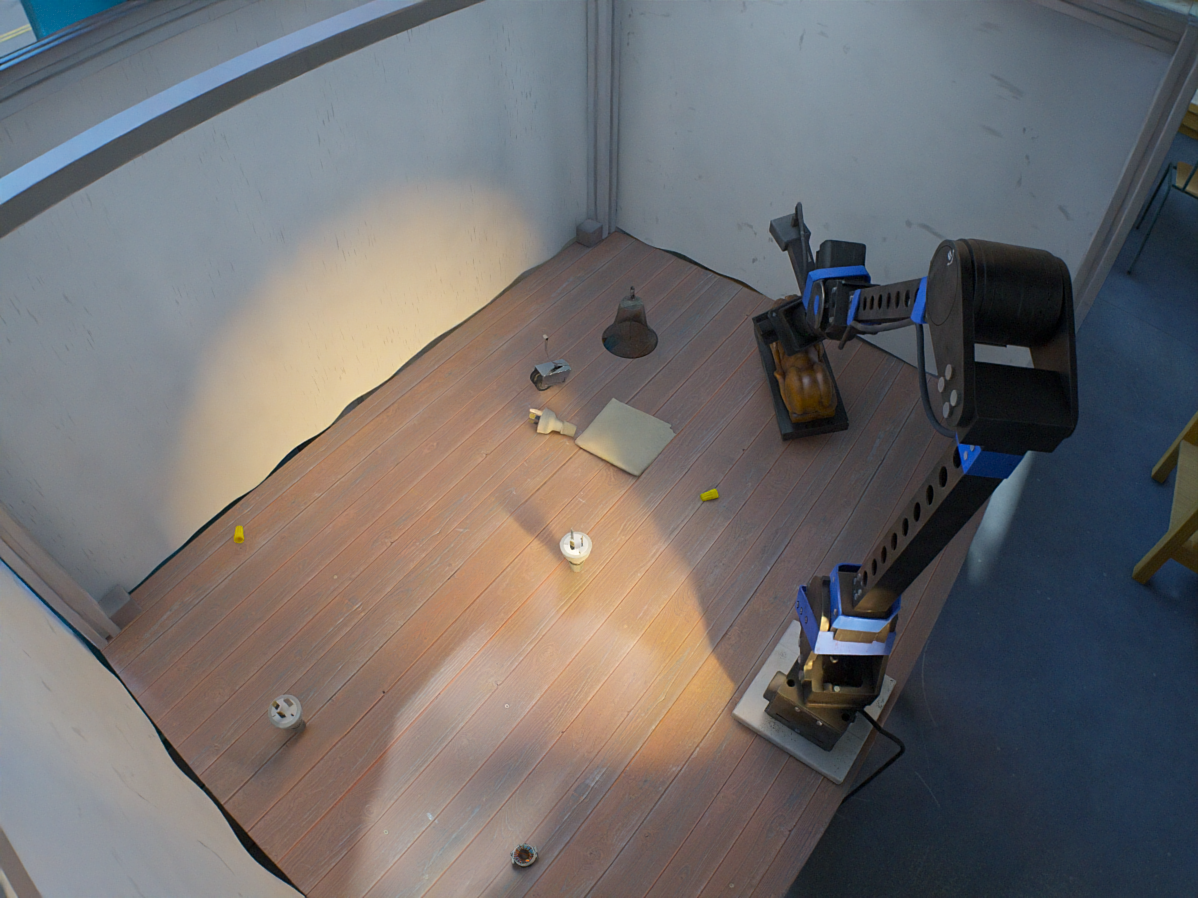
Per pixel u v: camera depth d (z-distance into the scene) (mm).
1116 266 2834
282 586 933
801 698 758
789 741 791
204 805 696
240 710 819
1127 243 2968
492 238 1236
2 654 453
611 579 947
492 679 857
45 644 624
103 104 612
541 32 1067
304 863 706
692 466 1068
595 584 942
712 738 809
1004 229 964
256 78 376
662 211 1357
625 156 1333
